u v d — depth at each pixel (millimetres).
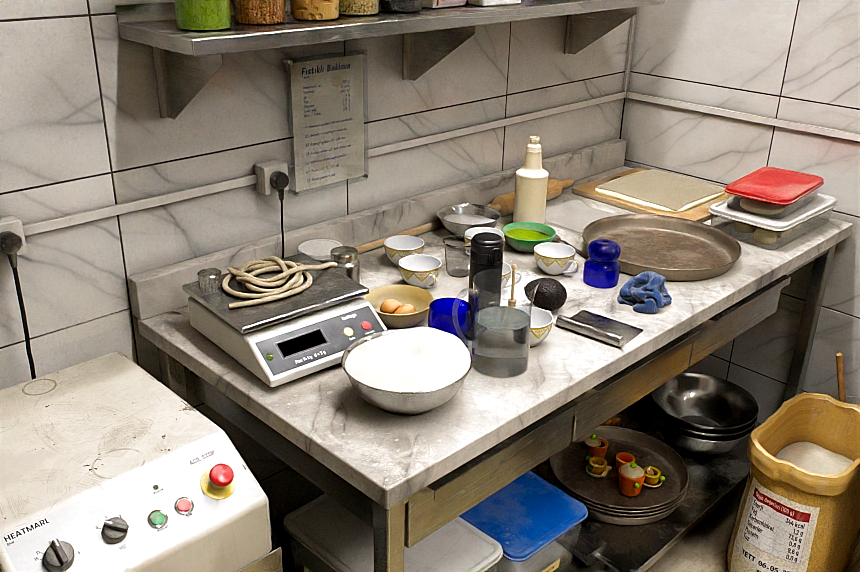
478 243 1664
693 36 2677
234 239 1959
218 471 1401
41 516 1287
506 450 1508
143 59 1677
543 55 2539
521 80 2504
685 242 2294
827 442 2453
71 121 1616
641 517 2317
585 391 1649
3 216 1582
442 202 2360
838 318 2593
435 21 1824
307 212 2086
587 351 1723
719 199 2585
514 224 2265
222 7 1536
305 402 1526
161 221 1813
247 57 1838
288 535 2202
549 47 2548
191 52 1456
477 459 1472
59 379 1640
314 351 1605
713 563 2462
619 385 1738
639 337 1784
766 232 2278
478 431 1454
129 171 1728
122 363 1700
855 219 2478
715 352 2933
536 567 2056
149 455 1423
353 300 1733
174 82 1684
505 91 2468
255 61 1855
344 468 1375
